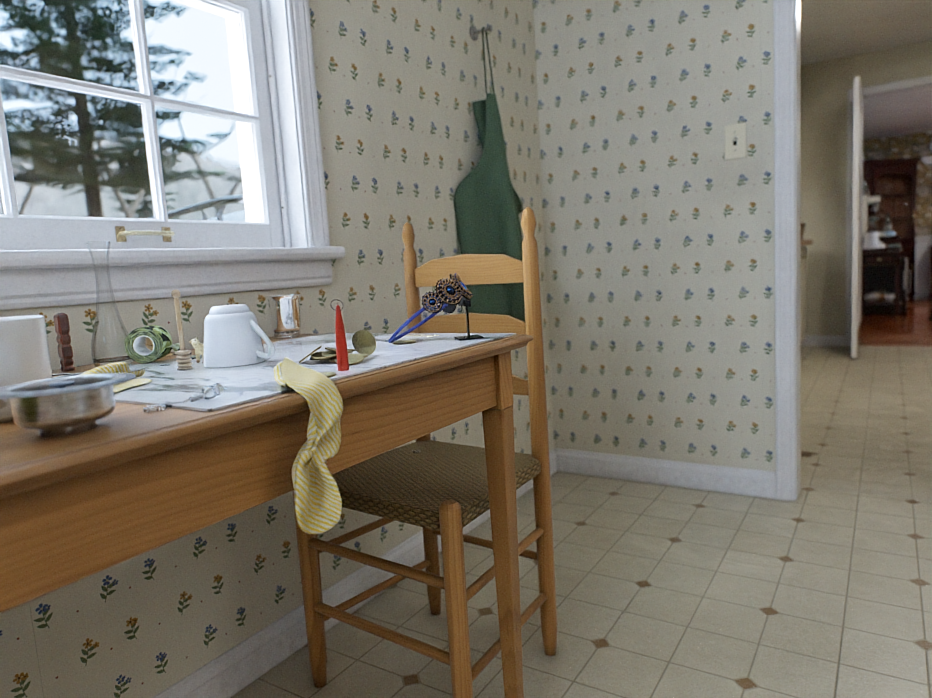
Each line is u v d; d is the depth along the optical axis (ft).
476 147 7.074
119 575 3.830
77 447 1.632
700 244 7.457
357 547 5.559
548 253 8.503
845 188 17.520
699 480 7.788
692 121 7.324
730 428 7.554
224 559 4.439
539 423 4.453
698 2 7.125
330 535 5.286
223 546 4.431
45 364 2.118
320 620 4.436
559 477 8.545
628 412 8.203
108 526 1.773
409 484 4.110
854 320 15.677
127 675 3.879
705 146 7.286
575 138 8.093
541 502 4.523
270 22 4.920
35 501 1.620
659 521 6.927
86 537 1.725
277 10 4.865
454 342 3.338
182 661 4.183
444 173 6.572
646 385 8.029
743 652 4.578
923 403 11.191
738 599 5.278
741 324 7.335
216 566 4.387
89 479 1.729
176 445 1.841
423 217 6.286
